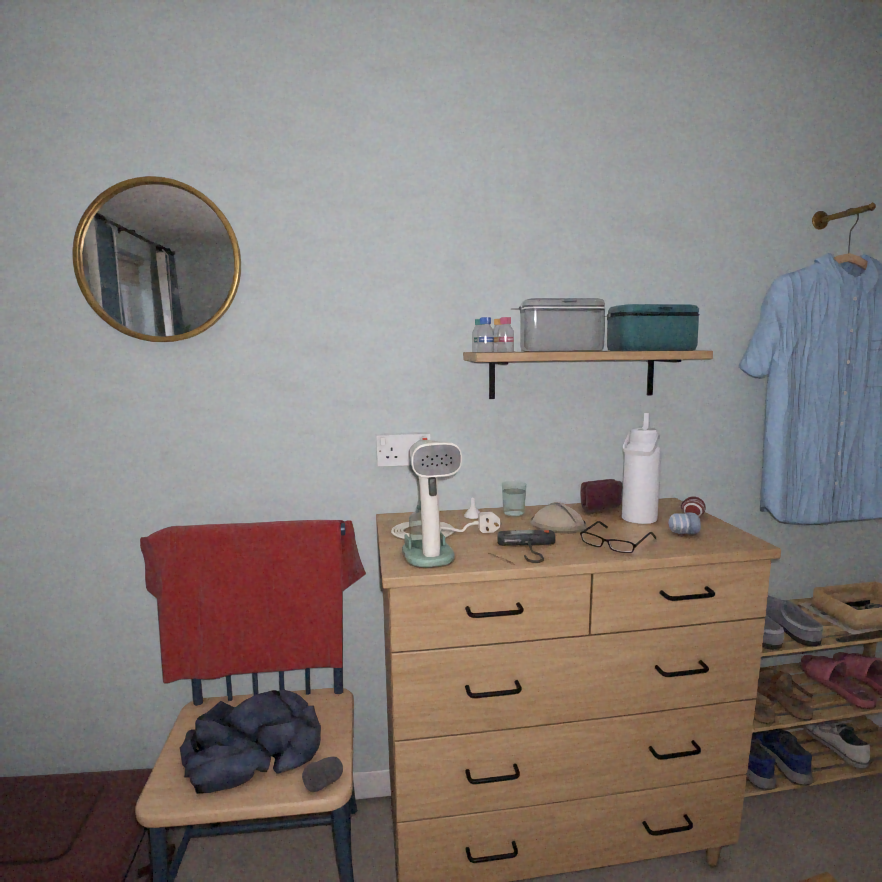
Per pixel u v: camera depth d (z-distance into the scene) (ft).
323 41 4.461
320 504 5.075
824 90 5.107
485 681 3.965
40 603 4.865
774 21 4.937
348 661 5.359
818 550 5.913
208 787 3.764
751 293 5.329
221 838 5.114
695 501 4.813
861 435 5.214
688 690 4.224
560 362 5.174
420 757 3.994
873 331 5.055
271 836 5.145
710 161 5.065
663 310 4.693
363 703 5.453
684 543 4.246
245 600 4.815
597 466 5.392
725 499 5.648
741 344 5.399
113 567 4.906
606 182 4.965
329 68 4.501
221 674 4.767
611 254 5.077
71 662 4.988
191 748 4.018
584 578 3.942
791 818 5.210
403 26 4.525
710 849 4.722
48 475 4.704
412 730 3.949
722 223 5.176
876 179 5.324
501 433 5.205
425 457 3.648
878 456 5.232
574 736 4.147
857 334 5.030
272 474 4.972
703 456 5.535
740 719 4.342
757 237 5.247
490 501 5.297
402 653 3.844
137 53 4.284
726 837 4.529
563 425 5.277
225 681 5.221
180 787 3.842
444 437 5.135
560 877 4.699
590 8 4.703
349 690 5.410
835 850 4.832
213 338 4.717
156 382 4.709
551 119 4.811
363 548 5.198
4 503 4.688
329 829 5.228
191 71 4.361
